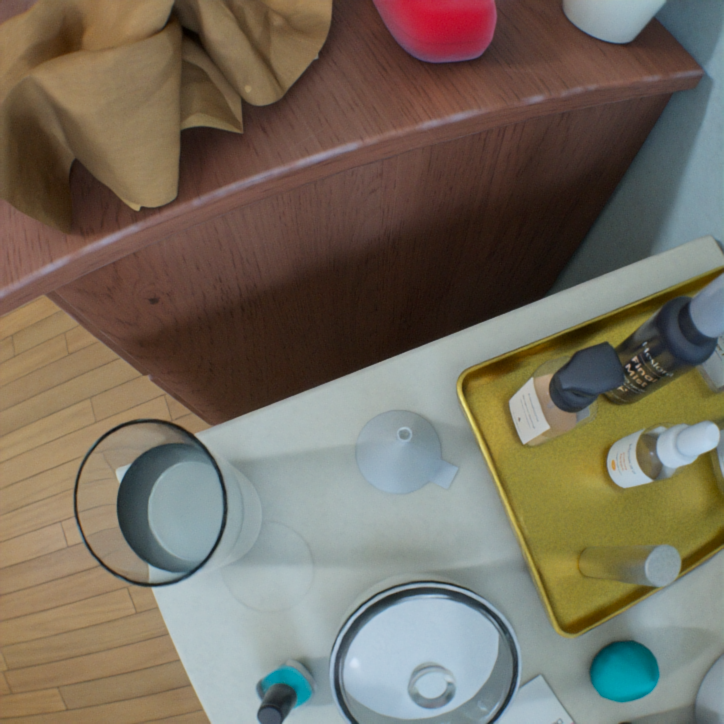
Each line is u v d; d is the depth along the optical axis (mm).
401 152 297
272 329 491
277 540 317
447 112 284
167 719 920
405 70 294
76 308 328
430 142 297
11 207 269
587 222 542
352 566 313
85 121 209
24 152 208
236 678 291
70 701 916
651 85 307
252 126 281
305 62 284
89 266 273
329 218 362
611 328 350
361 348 636
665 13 326
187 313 400
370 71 293
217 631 299
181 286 363
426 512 322
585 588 304
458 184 382
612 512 317
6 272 257
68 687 927
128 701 927
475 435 319
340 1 314
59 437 1090
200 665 293
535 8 316
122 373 1132
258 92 259
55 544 1022
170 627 299
